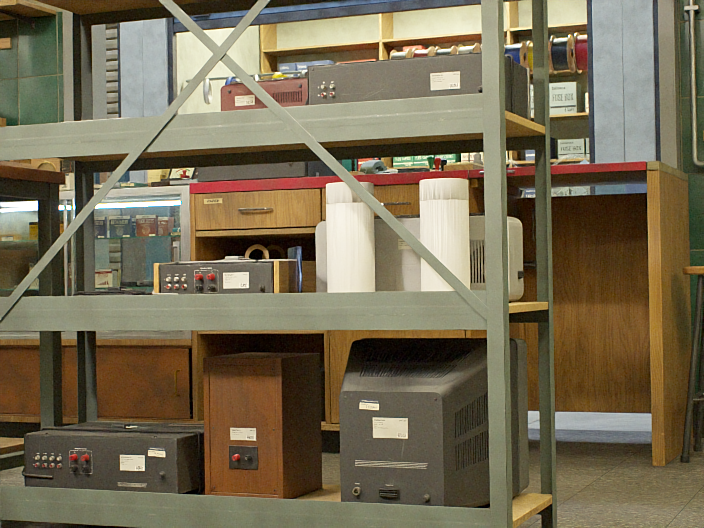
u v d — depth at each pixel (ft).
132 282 16.820
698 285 13.775
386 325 8.837
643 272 15.371
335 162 8.966
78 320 9.707
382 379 9.099
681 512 10.778
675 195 14.420
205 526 9.320
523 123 9.116
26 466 10.159
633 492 11.817
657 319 13.452
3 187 10.587
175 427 10.433
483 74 8.594
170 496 9.423
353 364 9.412
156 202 17.703
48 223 11.154
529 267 15.819
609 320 15.511
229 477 9.697
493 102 8.569
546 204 9.770
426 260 8.728
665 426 13.497
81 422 11.137
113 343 15.745
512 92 9.156
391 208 14.502
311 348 16.970
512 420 9.366
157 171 16.609
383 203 14.433
